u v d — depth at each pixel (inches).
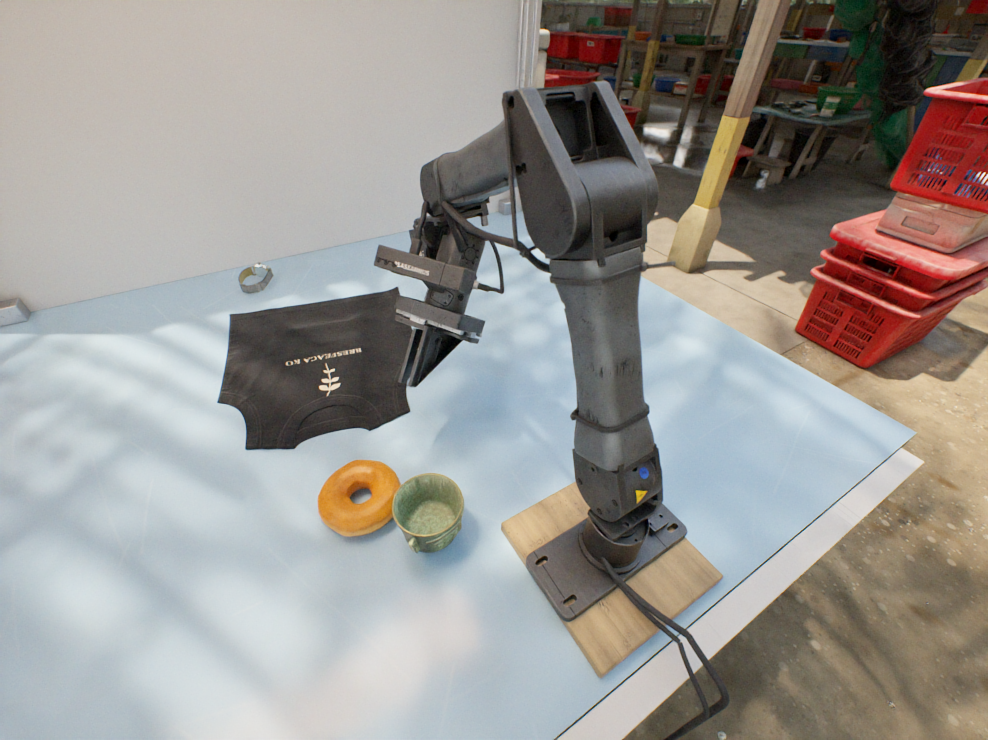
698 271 99.70
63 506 21.53
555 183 11.92
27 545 19.99
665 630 16.54
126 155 32.29
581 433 16.09
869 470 23.78
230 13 30.88
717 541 20.54
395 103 39.73
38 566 19.27
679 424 26.21
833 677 39.78
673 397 28.00
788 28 241.36
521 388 28.48
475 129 45.03
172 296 36.66
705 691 38.86
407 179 44.31
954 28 260.76
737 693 38.77
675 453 24.52
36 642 17.01
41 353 30.65
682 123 215.34
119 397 27.40
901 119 137.11
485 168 15.71
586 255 12.69
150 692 15.83
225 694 15.82
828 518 21.66
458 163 17.21
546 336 32.92
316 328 32.80
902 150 145.51
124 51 29.29
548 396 27.93
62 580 18.82
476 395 27.92
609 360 14.00
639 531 17.69
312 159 38.81
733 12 193.39
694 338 32.95
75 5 27.13
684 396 28.08
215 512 21.38
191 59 31.18
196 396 27.55
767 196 139.14
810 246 110.72
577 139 14.19
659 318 34.98
